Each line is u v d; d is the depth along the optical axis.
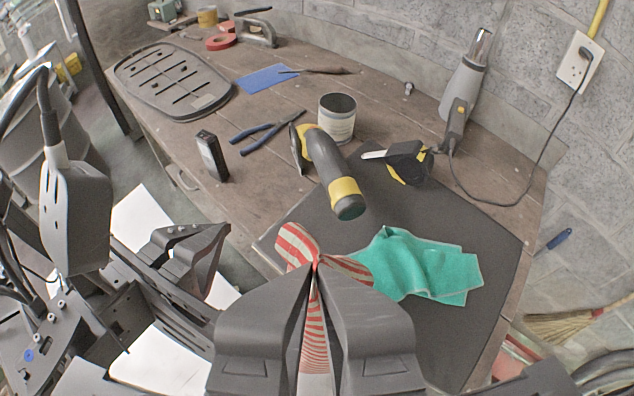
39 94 0.059
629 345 0.462
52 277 0.475
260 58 0.766
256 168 0.500
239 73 0.709
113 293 0.110
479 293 0.367
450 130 0.500
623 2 0.173
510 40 0.440
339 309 0.076
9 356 0.052
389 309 0.074
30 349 0.064
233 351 0.061
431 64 0.618
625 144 0.336
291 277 0.108
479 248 0.415
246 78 0.686
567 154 0.485
